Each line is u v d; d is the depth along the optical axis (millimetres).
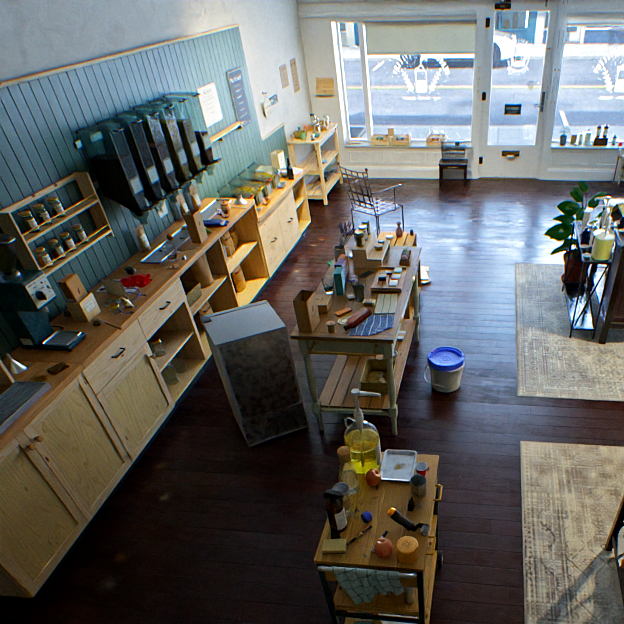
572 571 3081
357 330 3436
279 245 5984
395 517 2161
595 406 4209
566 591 2985
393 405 3791
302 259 6399
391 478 2432
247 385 3591
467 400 4298
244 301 5370
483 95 7846
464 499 3513
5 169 3074
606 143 8121
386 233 5046
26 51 3199
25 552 2839
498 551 3201
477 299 5564
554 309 5366
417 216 7392
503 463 3756
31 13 3216
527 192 8053
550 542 3236
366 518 2209
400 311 3615
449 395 4352
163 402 3992
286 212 6124
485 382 4475
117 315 3520
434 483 2410
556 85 7628
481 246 6582
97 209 3723
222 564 3170
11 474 2721
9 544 2737
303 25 7474
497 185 8327
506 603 2942
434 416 4156
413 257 4265
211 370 4687
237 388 3567
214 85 5258
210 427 4110
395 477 2437
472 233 6898
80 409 3163
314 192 8248
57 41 3417
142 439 3760
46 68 3348
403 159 8522
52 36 3376
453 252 6465
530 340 4943
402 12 7236
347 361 4320
